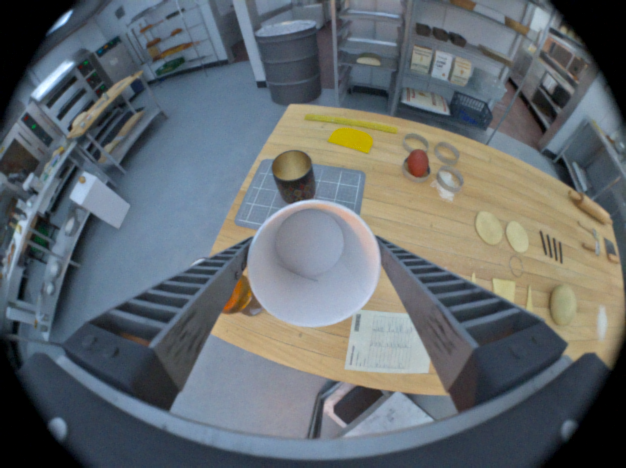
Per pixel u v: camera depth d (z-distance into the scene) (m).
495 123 1.875
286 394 1.047
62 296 1.419
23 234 0.768
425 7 1.013
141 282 1.426
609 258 0.292
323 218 0.181
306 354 0.379
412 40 1.377
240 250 0.108
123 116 3.026
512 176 0.504
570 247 0.372
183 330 0.050
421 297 0.066
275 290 0.138
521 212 0.449
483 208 0.468
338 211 0.125
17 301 0.999
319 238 0.183
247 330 0.407
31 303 1.382
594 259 0.326
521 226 0.427
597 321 0.238
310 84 1.950
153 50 2.683
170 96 2.871
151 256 1.519
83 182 1.221
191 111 2.421
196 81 2.951
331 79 2.356
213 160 1.889
